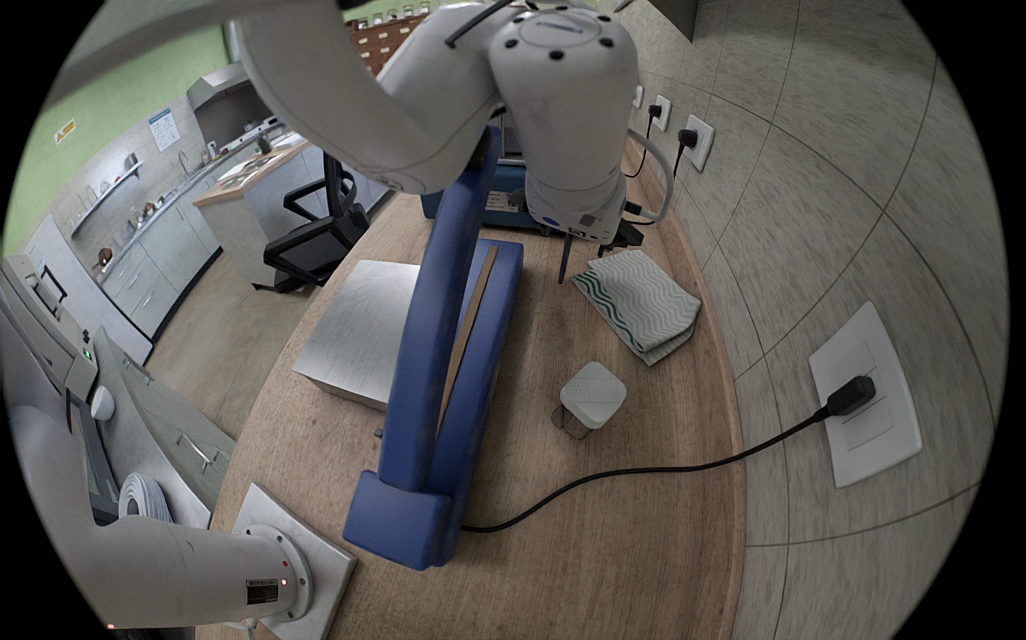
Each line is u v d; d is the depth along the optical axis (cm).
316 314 41.7
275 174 111.6
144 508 11.0
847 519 5.9
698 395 32.4
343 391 29.8
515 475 27.8
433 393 19.0
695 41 30.6
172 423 43.2
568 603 18.4
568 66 8.5
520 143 15.9
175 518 15.9
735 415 24.5
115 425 19.9
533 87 9.7
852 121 7.2
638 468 27.0
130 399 25.5
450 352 21.3
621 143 14.3
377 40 198.9
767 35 12.8
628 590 18.5
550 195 20.2
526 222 50.9
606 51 8.0
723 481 21.7
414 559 14.4
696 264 40.2
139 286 107.9
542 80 9.2
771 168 20.8
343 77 6.4
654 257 50.0
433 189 14.7
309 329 39.7
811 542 8.1
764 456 18.4
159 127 97.4
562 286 44.9
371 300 35.2
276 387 33.1
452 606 18.3
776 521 13.1
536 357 37.0
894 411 5.1
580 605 18.1
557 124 11.7
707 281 37.2
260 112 228.4
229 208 103.0
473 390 27.7
